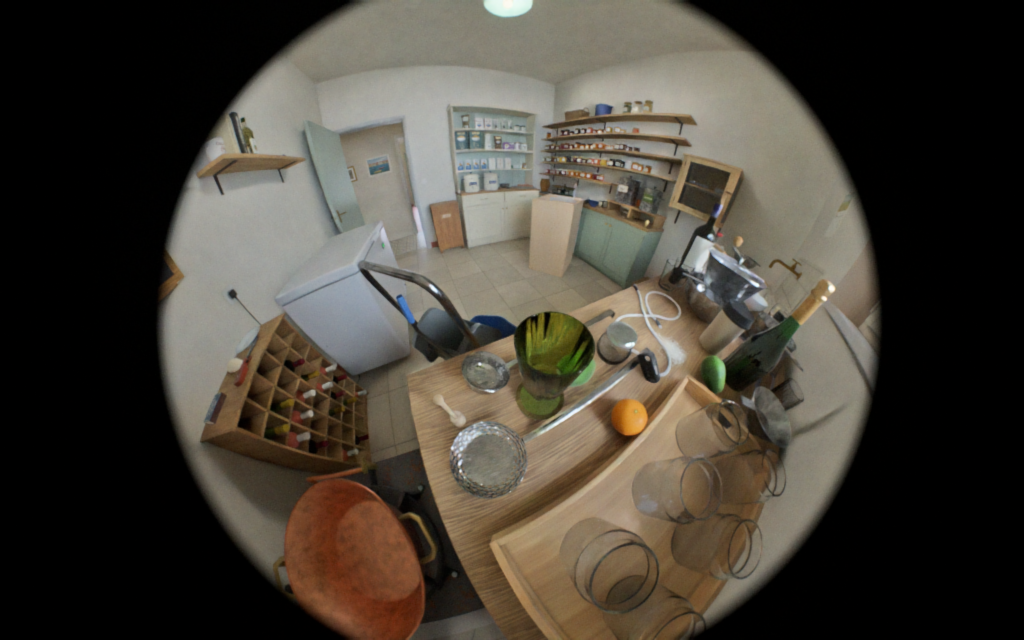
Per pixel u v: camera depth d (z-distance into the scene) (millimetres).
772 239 681
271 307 545
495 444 238
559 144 2312
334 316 779
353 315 849
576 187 2483
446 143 1854
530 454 230
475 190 2192
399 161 2392
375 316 936
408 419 970
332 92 665
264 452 235
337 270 664
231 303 288
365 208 2621
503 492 180
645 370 305
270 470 256
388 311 1080
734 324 273
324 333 791
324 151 883
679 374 316
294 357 512
